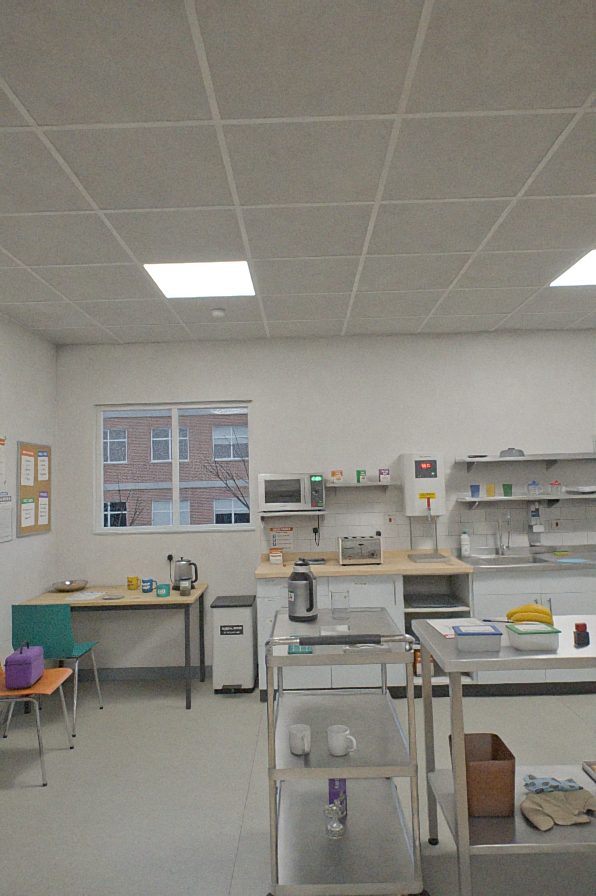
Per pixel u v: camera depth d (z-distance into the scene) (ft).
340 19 5.057
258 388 15.871
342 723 7.636
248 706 13.282
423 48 5.424
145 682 15.133
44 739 11.825
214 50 5.374
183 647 15.378
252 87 5.888
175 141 6.767
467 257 10.552
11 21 4.977
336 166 7.399
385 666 8.652
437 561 14.247
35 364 14.702
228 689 14.136
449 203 8.474
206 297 12.323
